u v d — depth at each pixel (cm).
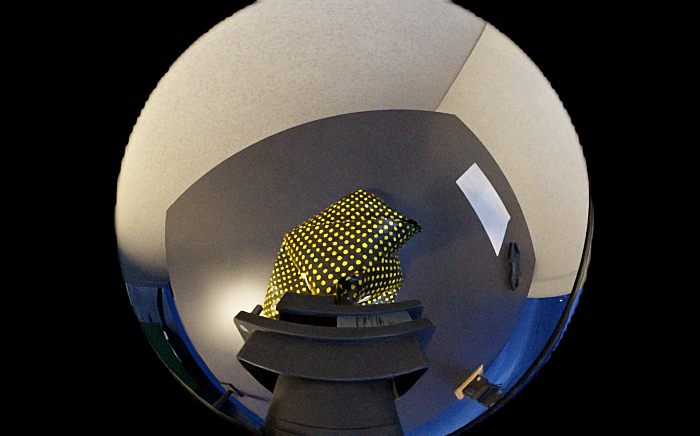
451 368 18.1
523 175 41.4
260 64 17.4
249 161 28.9
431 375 17.5
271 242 24.2
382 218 19.9
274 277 21.5
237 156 29.0
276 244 24.2
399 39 21.5
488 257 30.7
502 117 36.6
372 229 18.6
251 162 28.9
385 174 32.8
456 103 59.5
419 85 50.9
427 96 61.5
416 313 6.4
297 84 31.6
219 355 11.8
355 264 15.0
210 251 20.6
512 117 30.0
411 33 17.6
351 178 31.0
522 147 34.2
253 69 17.6
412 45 24.4
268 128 42.3
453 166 39.7
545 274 29.6
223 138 31.6
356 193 24.8
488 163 49.5
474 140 54.7
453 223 31.8
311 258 16.9
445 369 18.1
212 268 19.6
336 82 37.8
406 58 32.0
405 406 12.7
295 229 21.7
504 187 46.8
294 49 18.0
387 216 22.0
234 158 28.6
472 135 56.9
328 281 13.8
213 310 16.4
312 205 27.7
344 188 29.9
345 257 16.0
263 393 10.4
